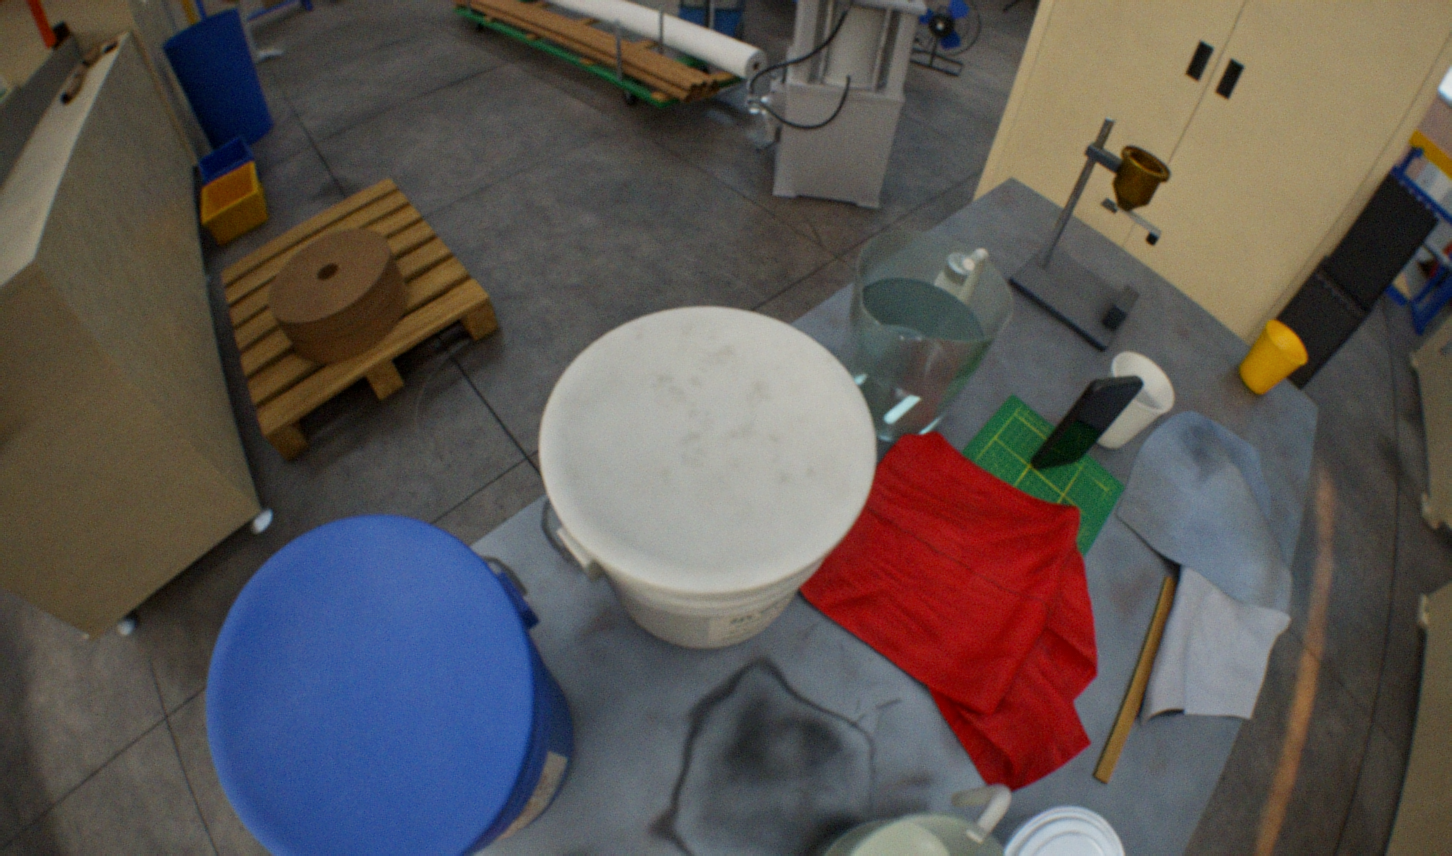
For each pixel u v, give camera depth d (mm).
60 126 931
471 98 2853
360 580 295
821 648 486
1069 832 335
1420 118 756
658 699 453
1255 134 1184
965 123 2933
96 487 847
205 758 961
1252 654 465
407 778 235
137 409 866
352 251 1571
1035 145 1789
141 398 864
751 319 425
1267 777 1030
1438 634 1115
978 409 650
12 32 1127
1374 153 914
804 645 487
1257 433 655
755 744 435
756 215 2242
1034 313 756
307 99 2996
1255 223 1316
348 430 1565
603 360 398
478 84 2969
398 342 1588
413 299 1695
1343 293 1088
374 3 4347
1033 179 1870
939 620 498
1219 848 939
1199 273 1550
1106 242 886
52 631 1024
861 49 1840
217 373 1464
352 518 314
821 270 2067
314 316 1405
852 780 419
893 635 488
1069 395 672
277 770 224
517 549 524
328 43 3689
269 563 290
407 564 304
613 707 447
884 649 480
